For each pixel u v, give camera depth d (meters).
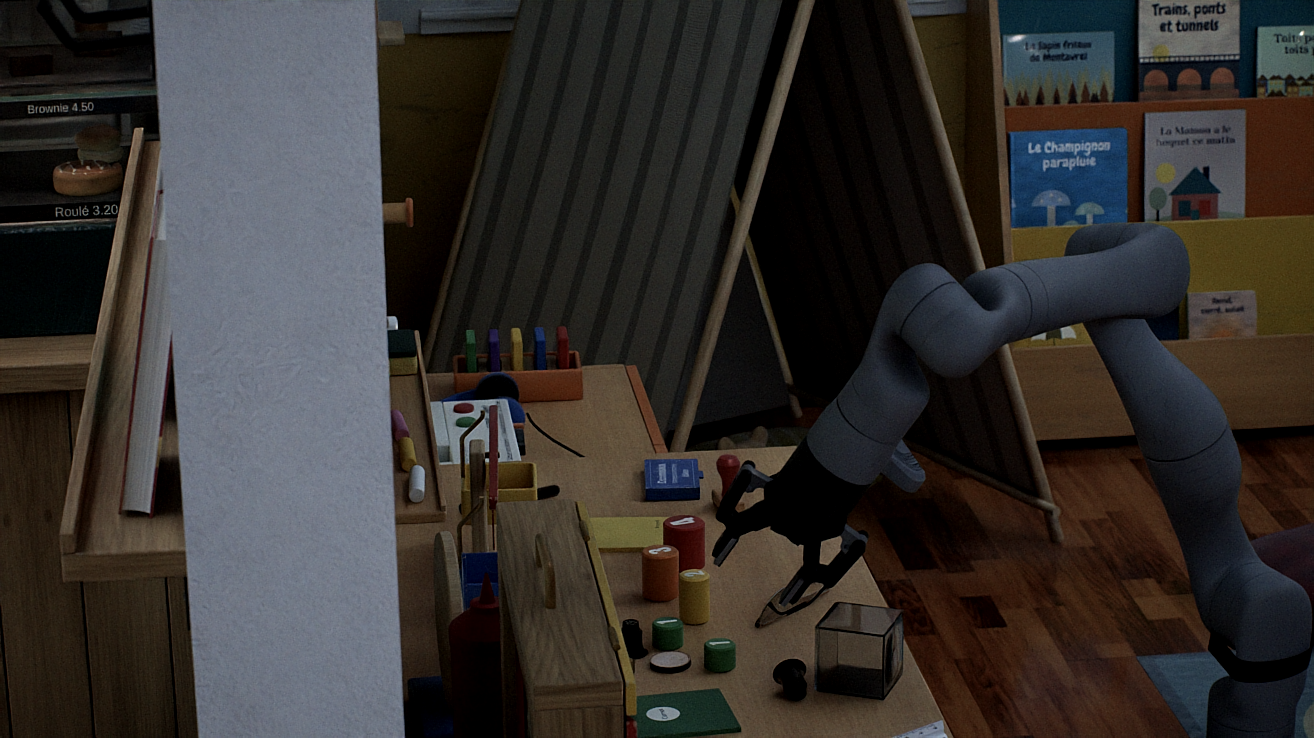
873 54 5.530
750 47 5.325
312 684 2.205
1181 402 2.992
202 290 2.109
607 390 4.810
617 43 5.699
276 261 2.109
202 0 2.050
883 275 5.900
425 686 3.313
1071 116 6.326
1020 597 5.611
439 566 3.245
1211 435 3.000
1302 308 6.424
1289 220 6.362
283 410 2.142
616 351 5.539
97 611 4.137
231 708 2.203
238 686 2.199
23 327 4.089
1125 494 6.120
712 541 3.790
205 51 2.060
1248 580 3.102
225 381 2.130
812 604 3.591
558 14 5.856
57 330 4.096
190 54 2.059
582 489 3.974
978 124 6.398
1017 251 6.308
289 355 2.130
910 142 5.578
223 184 2.089
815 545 2.827
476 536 3.550
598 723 2.537
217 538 2.164
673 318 5.396
